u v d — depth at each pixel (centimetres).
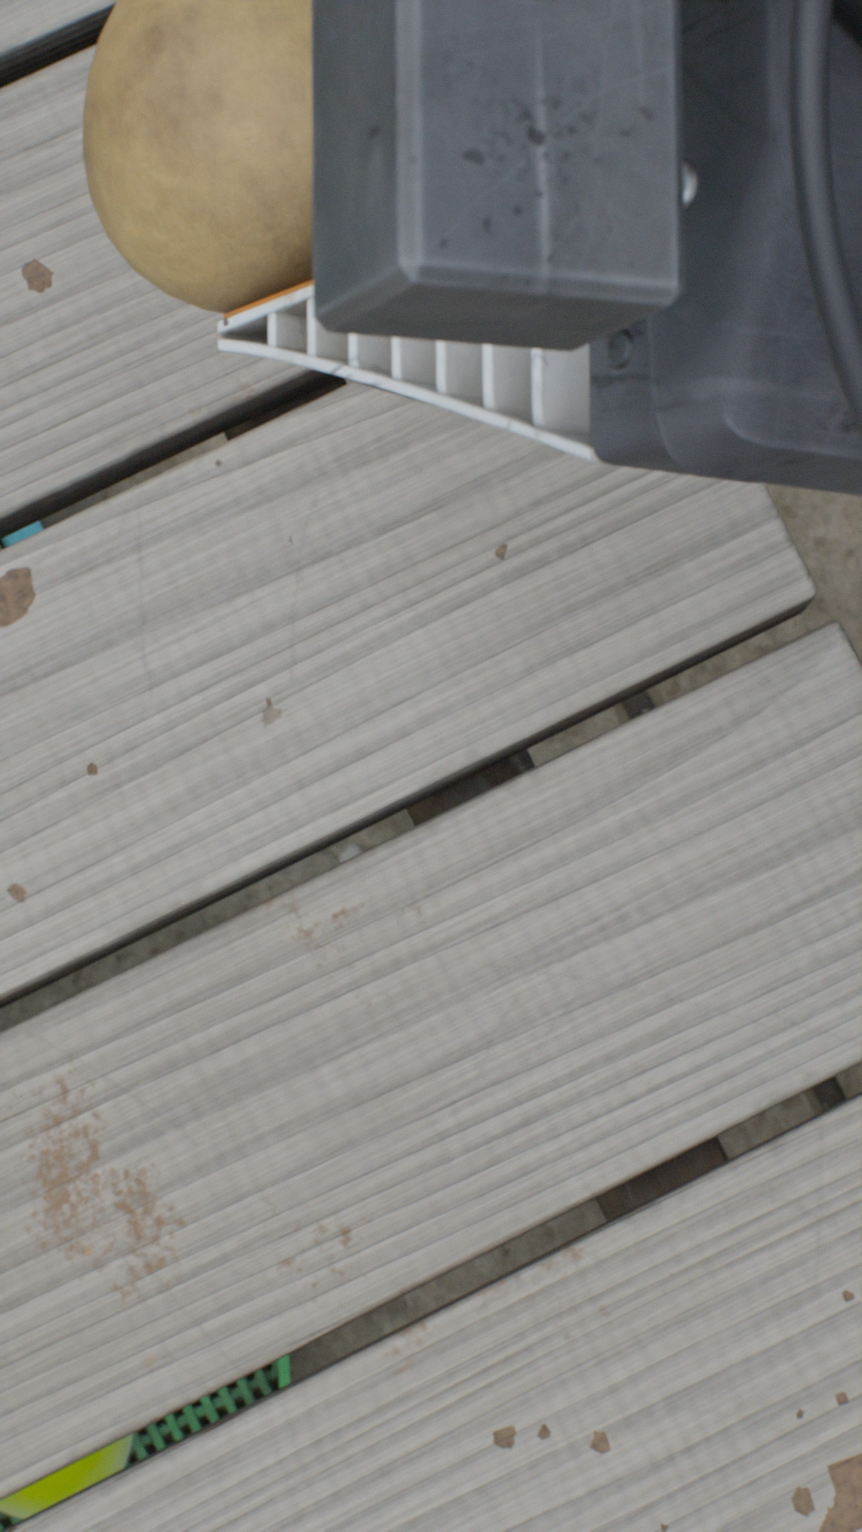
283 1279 61.6
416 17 32.7
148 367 64.0
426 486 63.8
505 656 63.4
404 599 63.5
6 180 64.4
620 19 33.5
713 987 62.6
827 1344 61.7
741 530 63.9
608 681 63.4
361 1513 61.0
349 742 63.1
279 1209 61.7
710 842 63.0
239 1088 62.0
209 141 47.3
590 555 63.7
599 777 63.1
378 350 46.1
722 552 63.8
